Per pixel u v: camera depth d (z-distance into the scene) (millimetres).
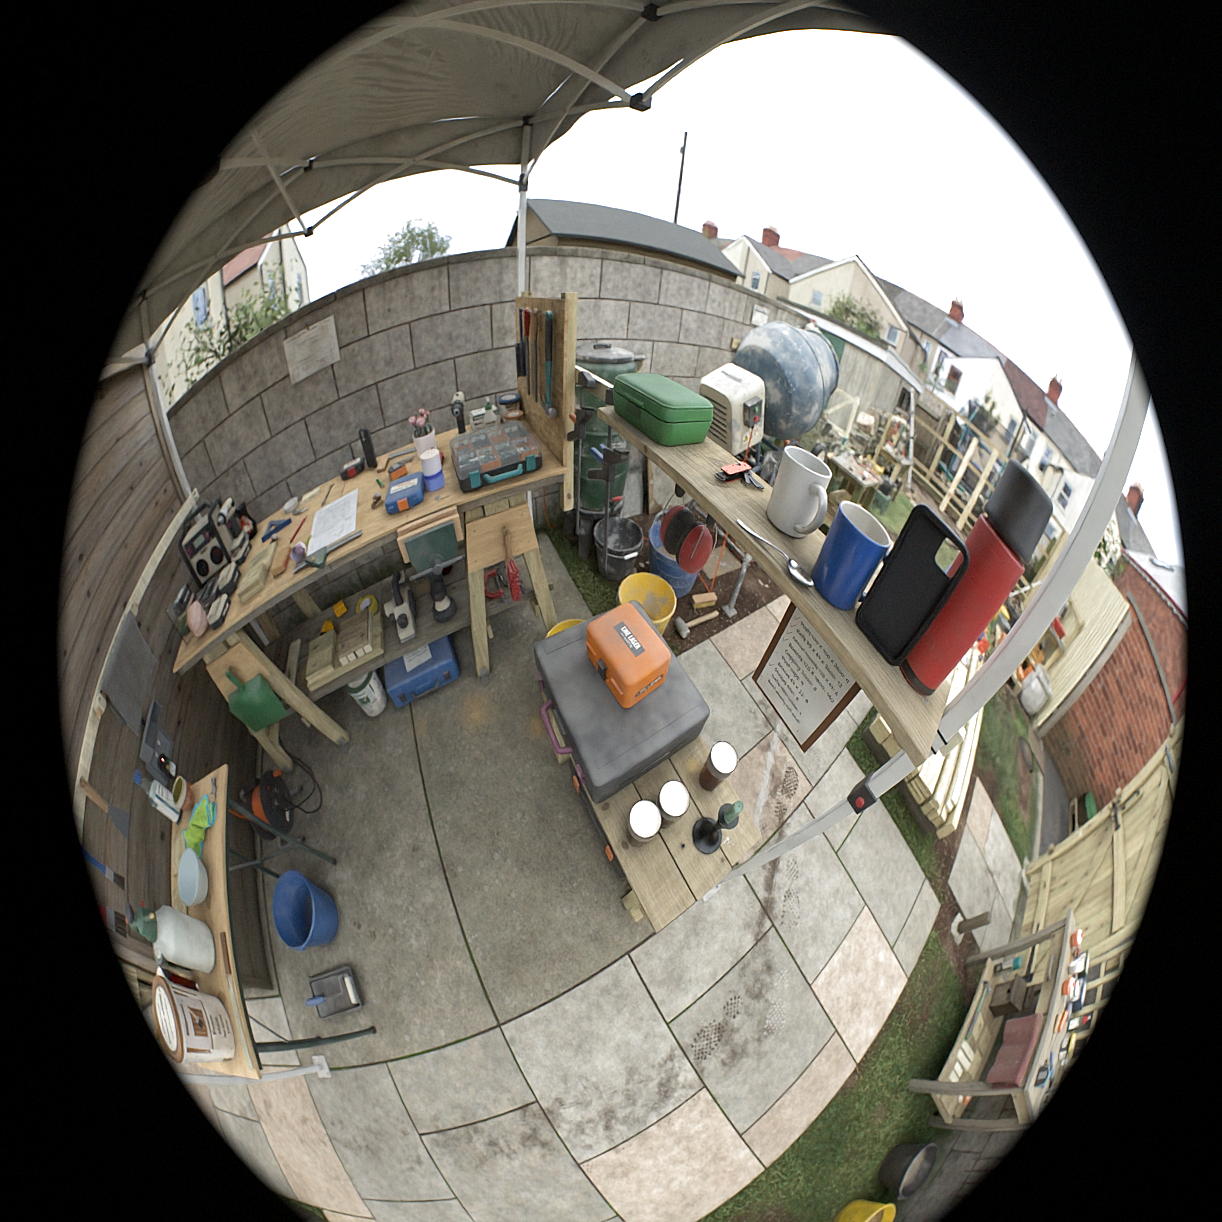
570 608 1977
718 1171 481
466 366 1422
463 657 1704
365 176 406
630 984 973
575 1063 776
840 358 3899
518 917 1071
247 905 631
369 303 907
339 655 1133
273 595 714
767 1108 641
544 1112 639
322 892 844
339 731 1265
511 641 1798
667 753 971
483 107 418
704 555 671
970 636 235
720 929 1105
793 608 536
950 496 4611
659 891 803
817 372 1292
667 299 1706
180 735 511
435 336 1223
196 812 348
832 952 1016
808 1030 827
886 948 981
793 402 1386
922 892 1109
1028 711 1853
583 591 2054
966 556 211
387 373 1188
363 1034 586
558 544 2290
